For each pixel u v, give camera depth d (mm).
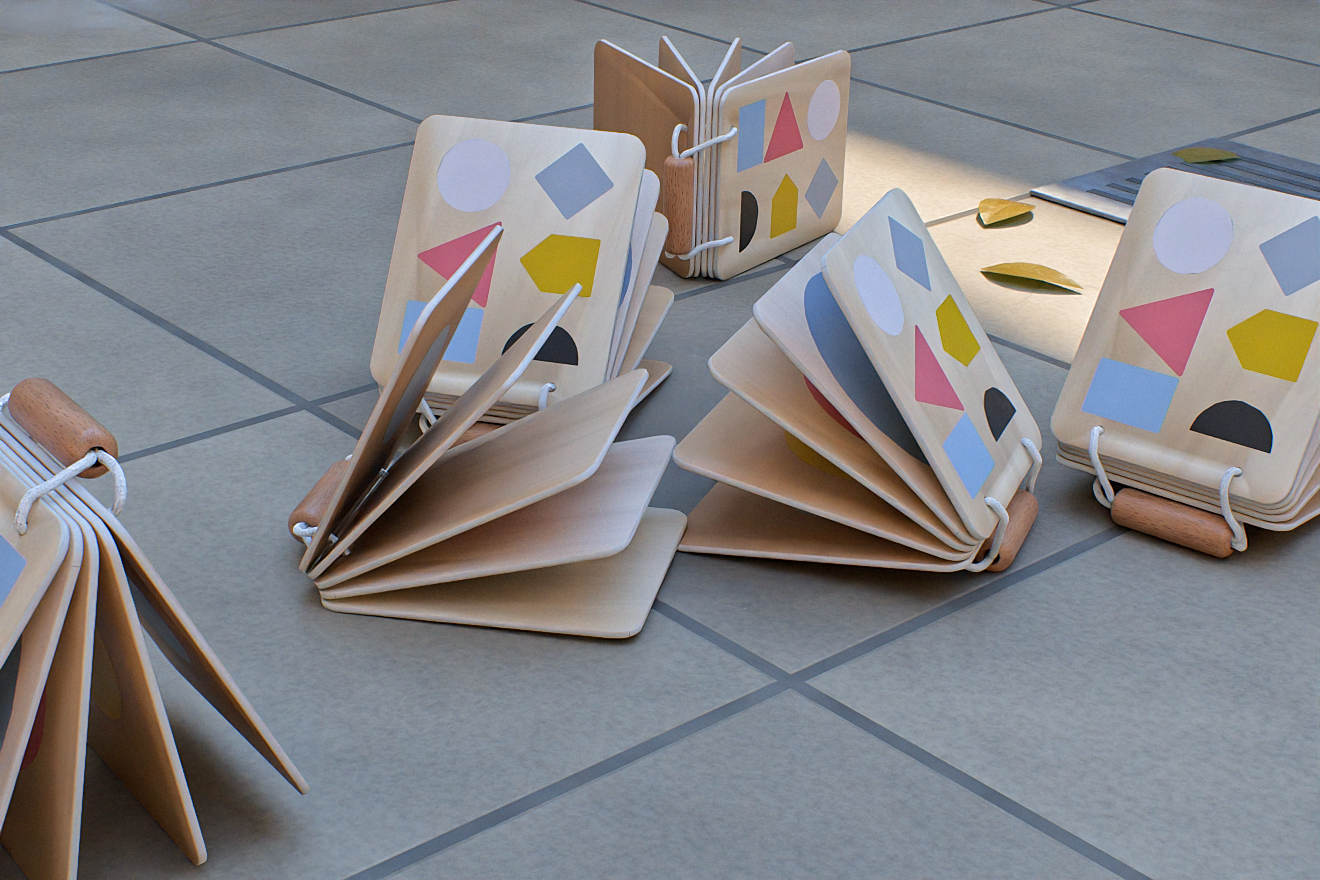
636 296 980
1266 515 870
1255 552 893
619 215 945
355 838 690
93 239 1223
